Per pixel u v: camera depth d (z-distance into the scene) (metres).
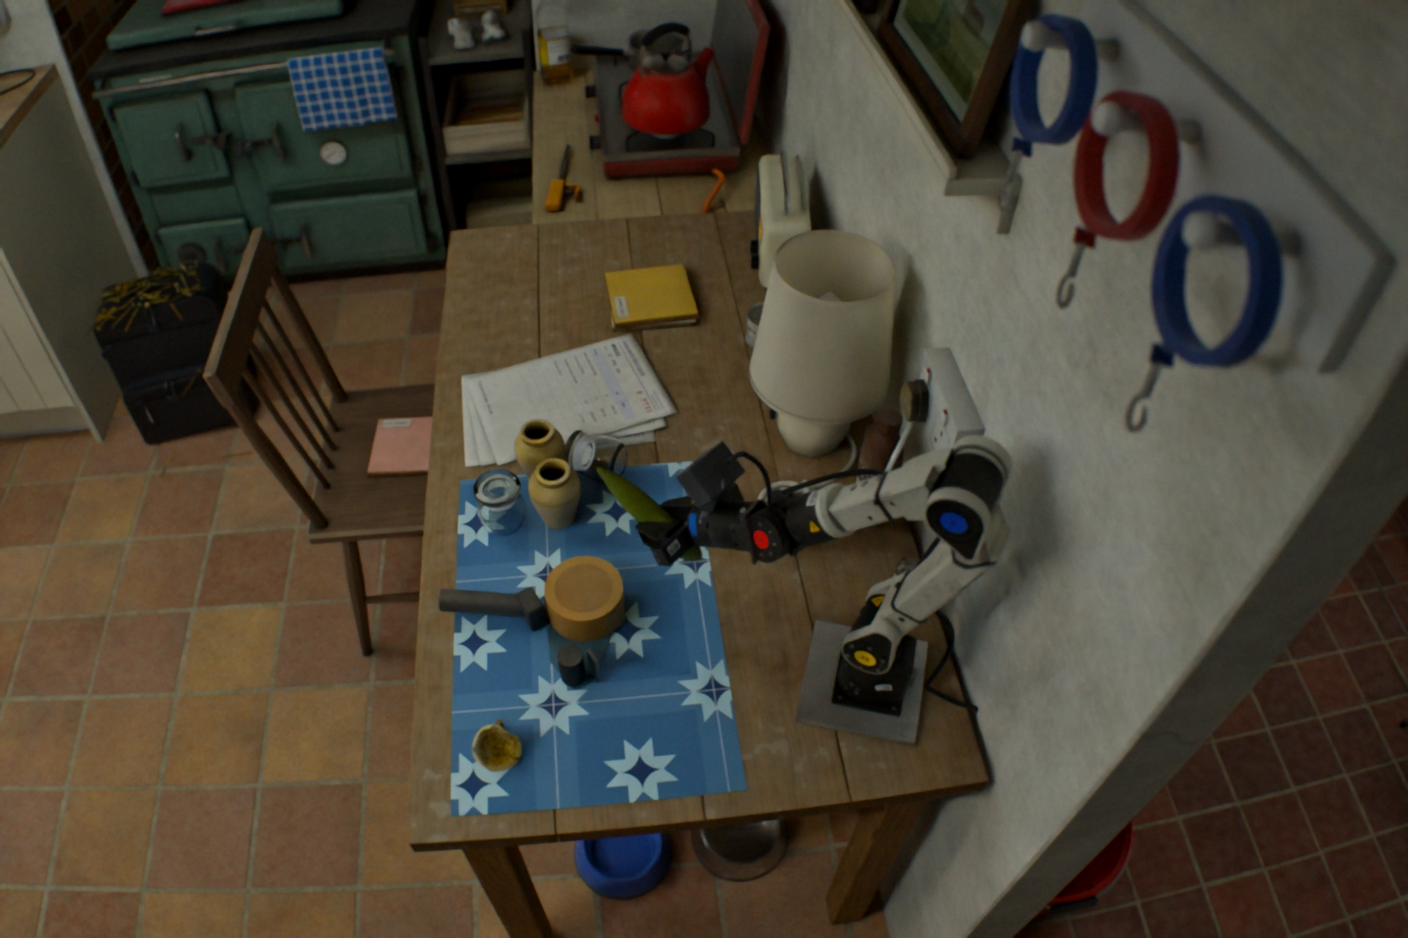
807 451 1.498
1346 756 1.934
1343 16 0.480
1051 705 1.000
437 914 1.742
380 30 2.415
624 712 1.223
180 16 2.411
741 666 1.272
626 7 2.441
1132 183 0.757
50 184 2.279
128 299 2.318
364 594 2.005
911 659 1.171
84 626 2.147
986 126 1.041
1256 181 0.569
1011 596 1.096
